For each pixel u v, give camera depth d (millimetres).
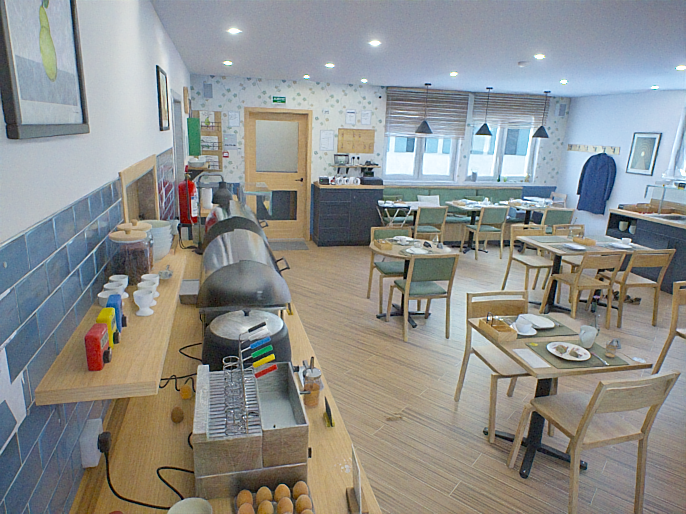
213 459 1227
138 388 937
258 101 7233
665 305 5601
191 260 3450
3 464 762
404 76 6093
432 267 4236
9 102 802
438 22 2981
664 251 4695
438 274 4282
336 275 6217
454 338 4471
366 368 3846
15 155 851
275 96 7231
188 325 2355
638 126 7116
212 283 1938
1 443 756
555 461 2847
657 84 5949
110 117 1622
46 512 938
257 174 7689
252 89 7165
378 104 7669
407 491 2561
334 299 5351
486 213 7073
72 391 908
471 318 3214
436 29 3189
